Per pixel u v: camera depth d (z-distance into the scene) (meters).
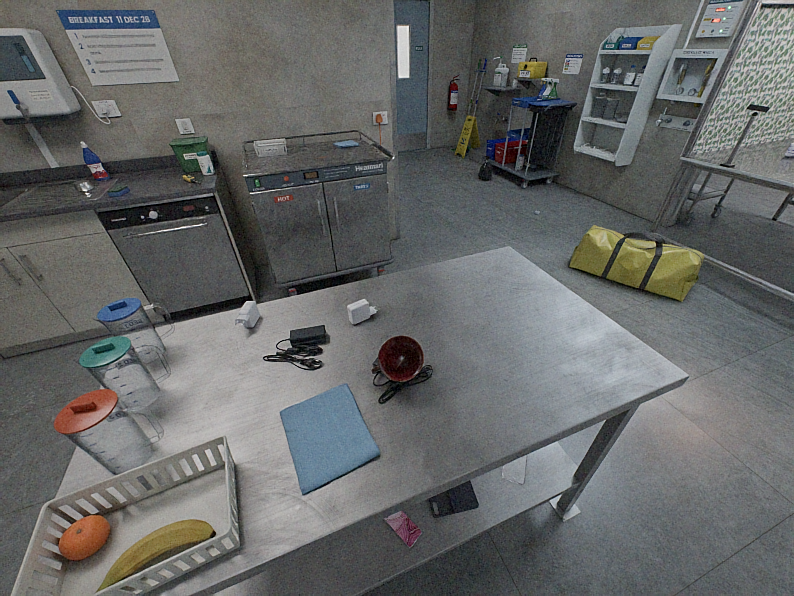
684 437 1.602
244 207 2.656
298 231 2.193
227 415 0.782
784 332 2.149
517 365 0.881
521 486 1.207
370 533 1.103
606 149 3.747
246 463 0.690
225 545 0.573
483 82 5.441
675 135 3.109
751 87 2.351
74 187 2.030
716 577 1.184
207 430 0.753
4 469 1.561
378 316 1.056
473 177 4.808
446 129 6.096
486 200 4.089
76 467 0.693
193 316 2.432
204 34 2.032
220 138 2.349
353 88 2.477
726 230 3.298
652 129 3.278
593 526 1.318
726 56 2.121
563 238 3.250
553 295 1.121
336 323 1.035
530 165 4.579
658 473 1.472
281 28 2.146
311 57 2.284
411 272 1.257
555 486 1.204
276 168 1.982
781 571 1.193
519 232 3.377
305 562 1.045
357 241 2.391
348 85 2.455
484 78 5.395
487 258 1.325
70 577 0.543
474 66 5.556
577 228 3.416
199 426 0.761
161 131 2.211
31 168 2.080
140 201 1.860
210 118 2.267
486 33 5.109
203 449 0.645
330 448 0.706
